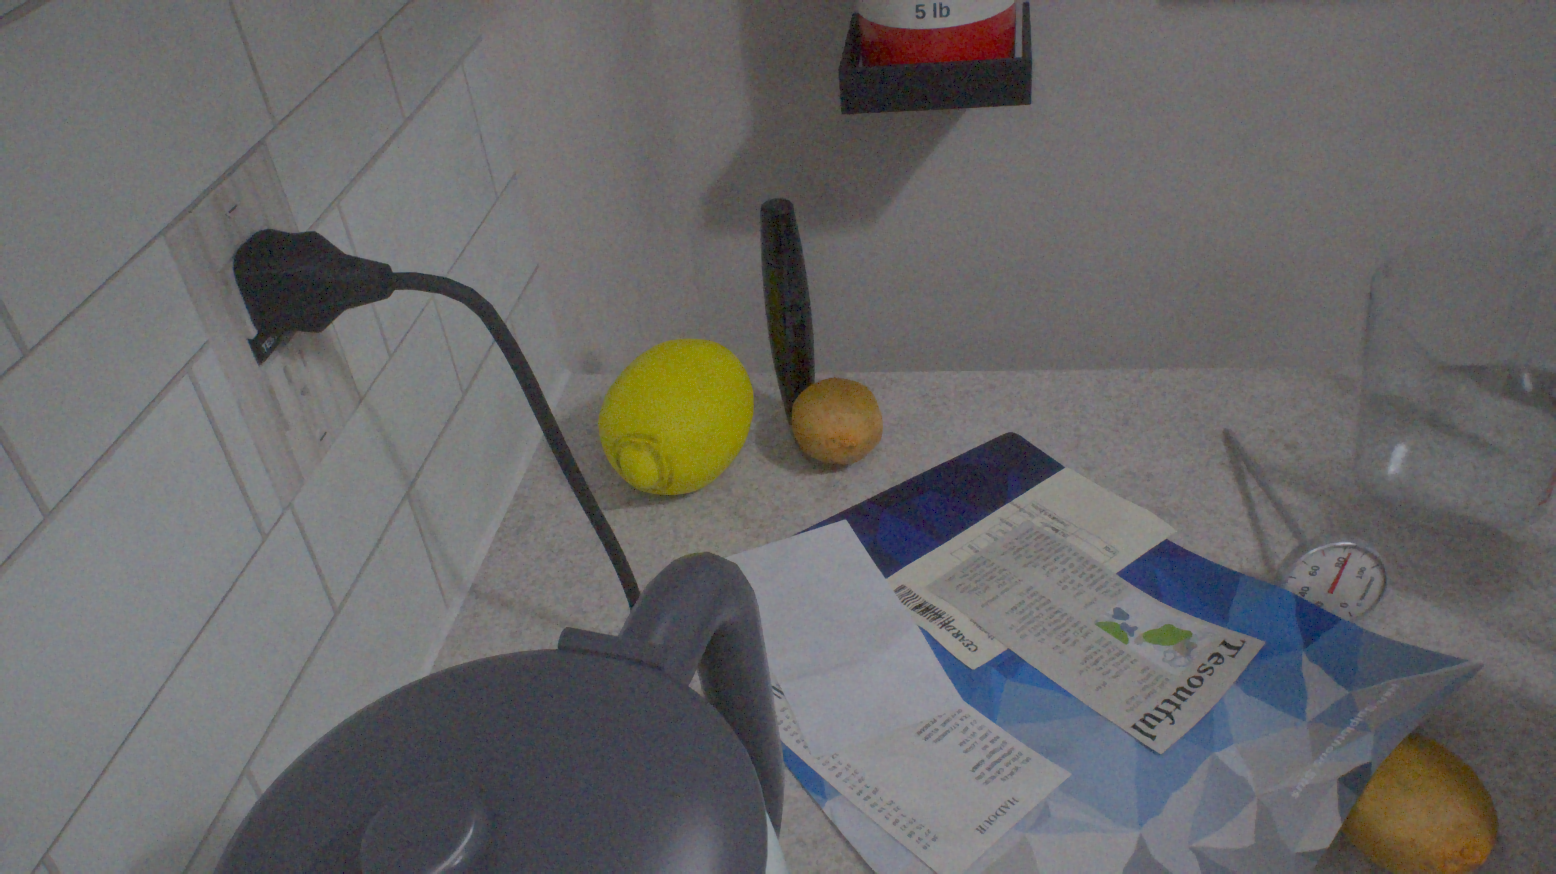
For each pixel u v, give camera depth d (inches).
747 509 26.01
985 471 26.19
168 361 16.28
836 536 25.00
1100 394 27.98
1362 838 17.72
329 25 20.21
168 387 16.27
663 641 12.68
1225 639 21.46
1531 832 18.59
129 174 15.61
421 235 23.23
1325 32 37.34
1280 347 43.51
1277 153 39.59
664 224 40.63
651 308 39.04
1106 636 22.22
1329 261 41.46
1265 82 38.38
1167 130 39.59
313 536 19.59
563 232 31.20
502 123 27.05
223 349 17.33
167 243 16.30
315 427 19.59
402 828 9.46
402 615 22.46
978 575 23.63
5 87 13.76
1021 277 43.19
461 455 24.86
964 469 26.31
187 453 16.64
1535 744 19.76
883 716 21.23
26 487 13.98
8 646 13.74
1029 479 25.85
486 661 12.04
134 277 15.67
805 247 43.59
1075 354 44.70
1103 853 18.86
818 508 25.81
